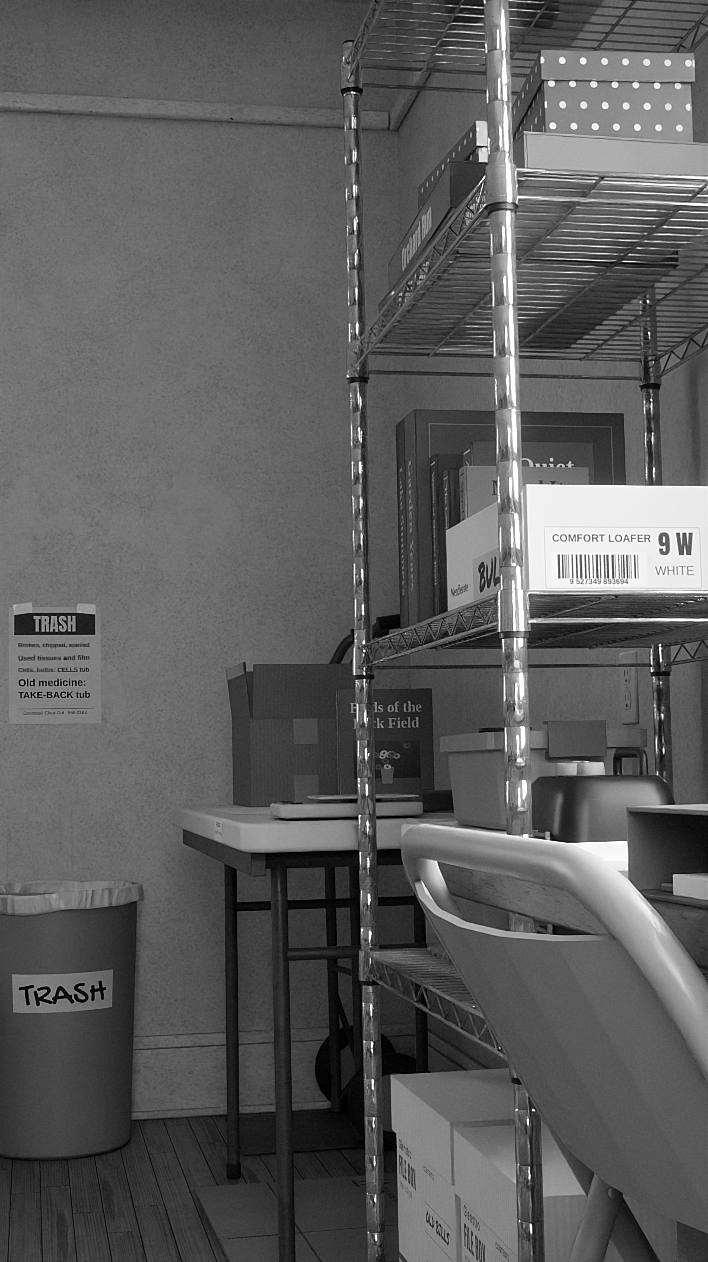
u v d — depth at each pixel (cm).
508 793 156.7
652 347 240.2
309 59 425.8
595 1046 82.3
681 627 202.4
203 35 421.2
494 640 223.0
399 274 223.8
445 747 218.2
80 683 402.2
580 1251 112.5
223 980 402.7
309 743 331.8
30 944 356.3
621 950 74.5
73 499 405.6
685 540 166.5
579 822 164.6
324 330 420.6
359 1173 338.3
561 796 166.6
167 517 409.5
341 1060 397.3
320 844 237.5
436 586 216.3
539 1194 153.6
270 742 330.4
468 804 211.6
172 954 401.0
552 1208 158.6
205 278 416.1
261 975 404.5
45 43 413.6
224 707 408.2
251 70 422.7
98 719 402.2
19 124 410.8
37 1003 355.5
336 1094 392.6
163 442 410.8
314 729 332.2
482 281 200.5
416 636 194.4
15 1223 306.1
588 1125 90.5
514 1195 164.0
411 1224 212.9
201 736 406.6
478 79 351.8
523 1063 99.1
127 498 408.1
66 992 356.2
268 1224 292.7
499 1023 99.5
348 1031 394.9
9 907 356.9
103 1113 359.5
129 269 412.8
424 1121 203.7
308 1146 359.9
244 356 416.3
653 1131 81.2
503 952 87.4
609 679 274.2
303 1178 335.1
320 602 414.7
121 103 413.3
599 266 195.4
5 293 406.7
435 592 216.8
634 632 213.5
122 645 404.9
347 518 417.7
